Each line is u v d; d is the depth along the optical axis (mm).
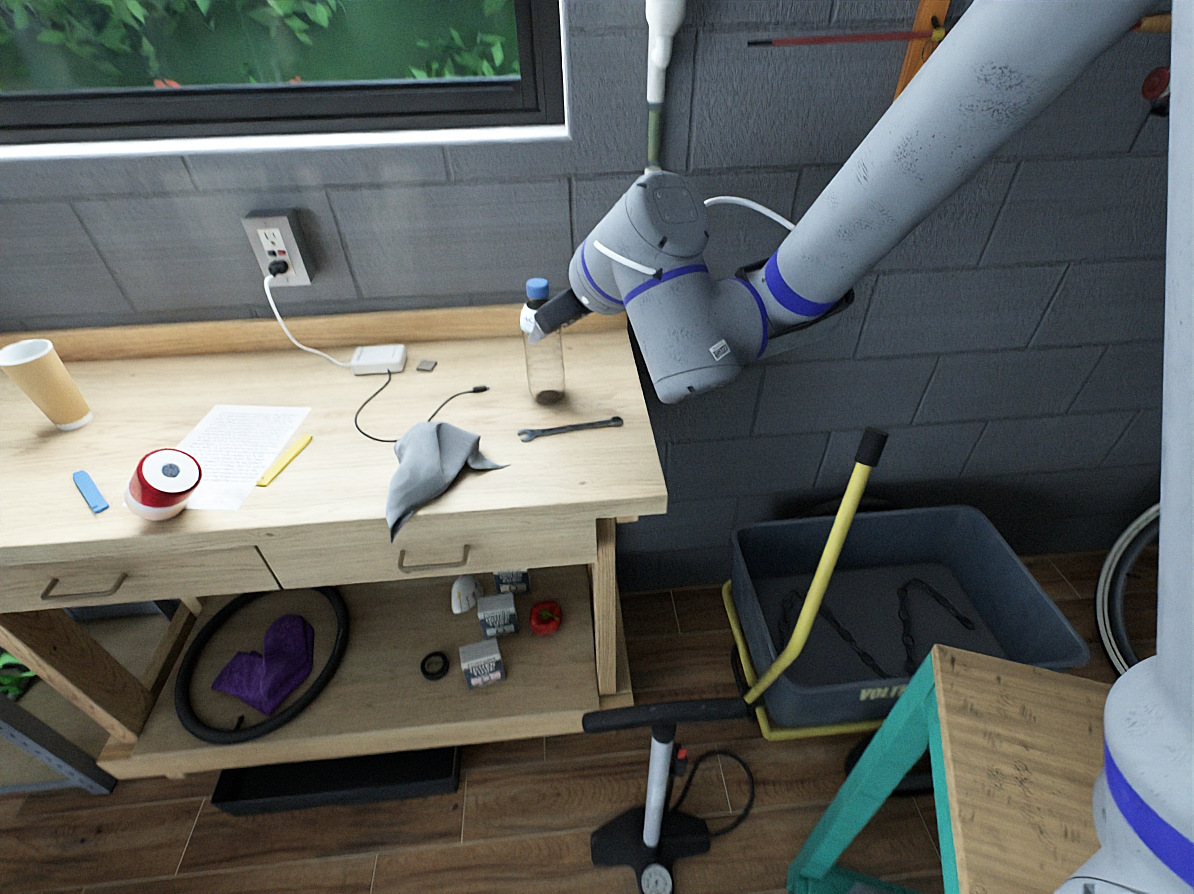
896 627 1440
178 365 1102
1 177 925
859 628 1440
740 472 1509
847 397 1381
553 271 1112
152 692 1362
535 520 837
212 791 1378
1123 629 1583
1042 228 1150
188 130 972
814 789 1366
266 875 1252
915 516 1471
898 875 1239
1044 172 1079
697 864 1258
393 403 1003
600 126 959
